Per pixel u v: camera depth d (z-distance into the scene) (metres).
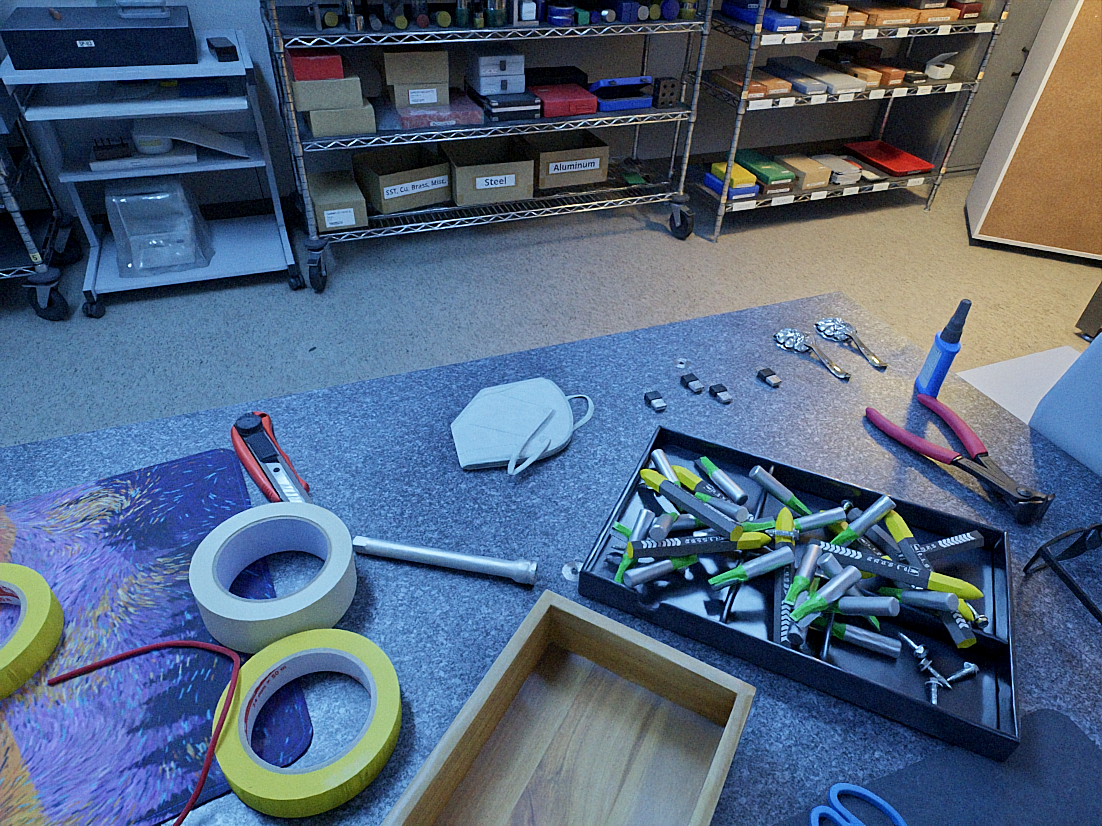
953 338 0.740
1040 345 2.535
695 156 3.643
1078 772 0.463
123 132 2.444
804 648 0.520
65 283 2.576
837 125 3.868
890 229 3.260
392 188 2.653
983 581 0.575
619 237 3.078
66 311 2.361
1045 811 0.444
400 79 2.434
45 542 0.571
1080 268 3.024
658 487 0.608
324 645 0.484
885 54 3.712
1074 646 0.540
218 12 2.552
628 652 0.471
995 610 0.551
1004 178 2.954
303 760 0.449
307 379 2.199
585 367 0.794
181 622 0.519
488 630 0.527
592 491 0.644
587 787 0.431
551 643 0.509
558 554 0.586
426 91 2.489
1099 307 2.495
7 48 1.957
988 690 0.500
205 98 2.208
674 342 0.841
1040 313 2.713
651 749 0.450
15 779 0.433
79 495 0.611
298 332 2.398
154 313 2.450
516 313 2.554
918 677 0.506
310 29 2.213
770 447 0.702
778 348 0.841
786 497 0.609
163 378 2.171
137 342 2.312
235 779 0.413
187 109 2.151
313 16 2.359
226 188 2.906
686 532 0.595
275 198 2.708
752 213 3.338
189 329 2.383
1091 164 2.824
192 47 2.106
